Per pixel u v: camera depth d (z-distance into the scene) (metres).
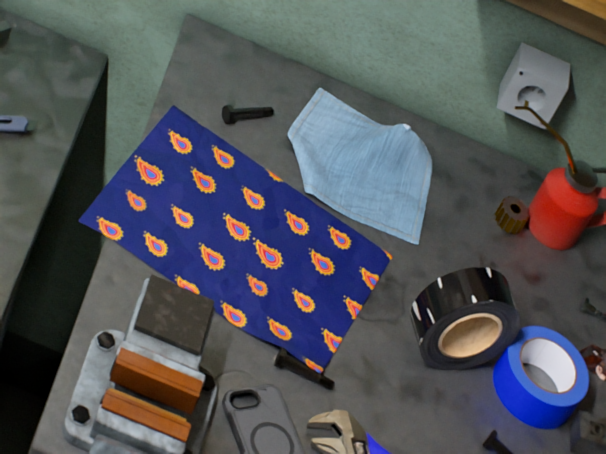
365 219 2.209
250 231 2.125
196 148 2.183
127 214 2.071
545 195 2.268
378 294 2.136
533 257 2.277
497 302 2.011
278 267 2.103
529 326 2.124
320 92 2.333
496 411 2.082
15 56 2.355
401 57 2.323
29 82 2.333
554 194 2.257
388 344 2.089
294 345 2.027
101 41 2.413
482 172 2.349
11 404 2.942
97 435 1.695
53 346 2.875
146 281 1.887
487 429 2.058
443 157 2.340
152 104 2.472
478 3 2.239
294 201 2.184
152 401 1.787
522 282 2.240
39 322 2.842
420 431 2.020
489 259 2.245
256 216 2.145
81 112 2.332
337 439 1.950
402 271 2.176
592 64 2.266
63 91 2.345
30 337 2.872
